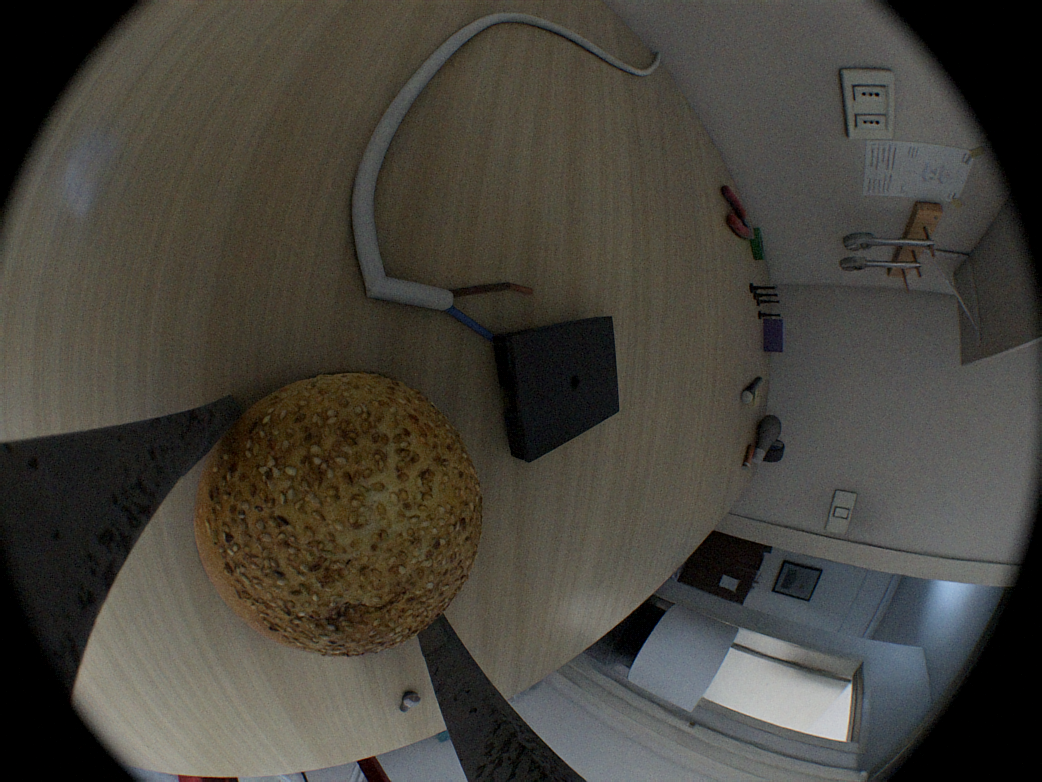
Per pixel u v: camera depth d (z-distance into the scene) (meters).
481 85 0.090
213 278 0.053
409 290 0.081
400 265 0.084
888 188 0.195
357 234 0.071
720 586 2.768
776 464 0.735
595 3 0.134
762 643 1.399
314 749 0.063
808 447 0.662
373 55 0.063
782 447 0.581
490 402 0.110
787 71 0.141
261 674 0.058
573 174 0.126
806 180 0.299
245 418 0.050
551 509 0.136
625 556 0.194
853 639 0.971
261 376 0.064
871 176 0.202
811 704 0.871
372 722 0.083
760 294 0.430
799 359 0.695
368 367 0.082
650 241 0.175
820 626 1.871
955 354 0.278
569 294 0.130
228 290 0.056
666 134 0.197
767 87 0.179
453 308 0.092
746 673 1.384
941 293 0.300
